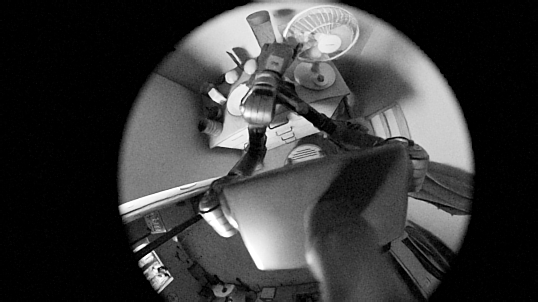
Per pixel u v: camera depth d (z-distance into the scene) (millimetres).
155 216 983
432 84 193
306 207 145
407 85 363
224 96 502
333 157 139
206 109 518
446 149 273
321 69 418
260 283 1865
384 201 137
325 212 105
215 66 396
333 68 442
